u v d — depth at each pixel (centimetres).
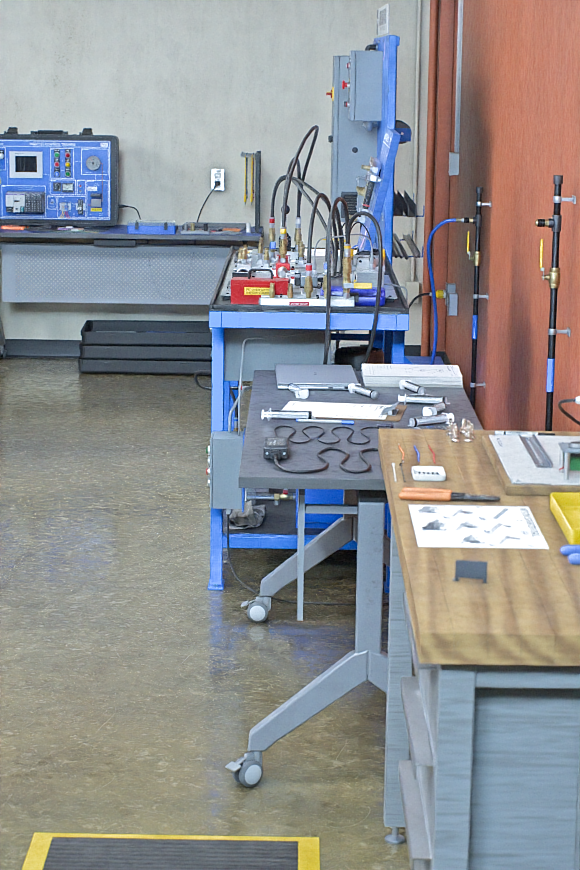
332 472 444.7
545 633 270.1
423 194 1079.2
